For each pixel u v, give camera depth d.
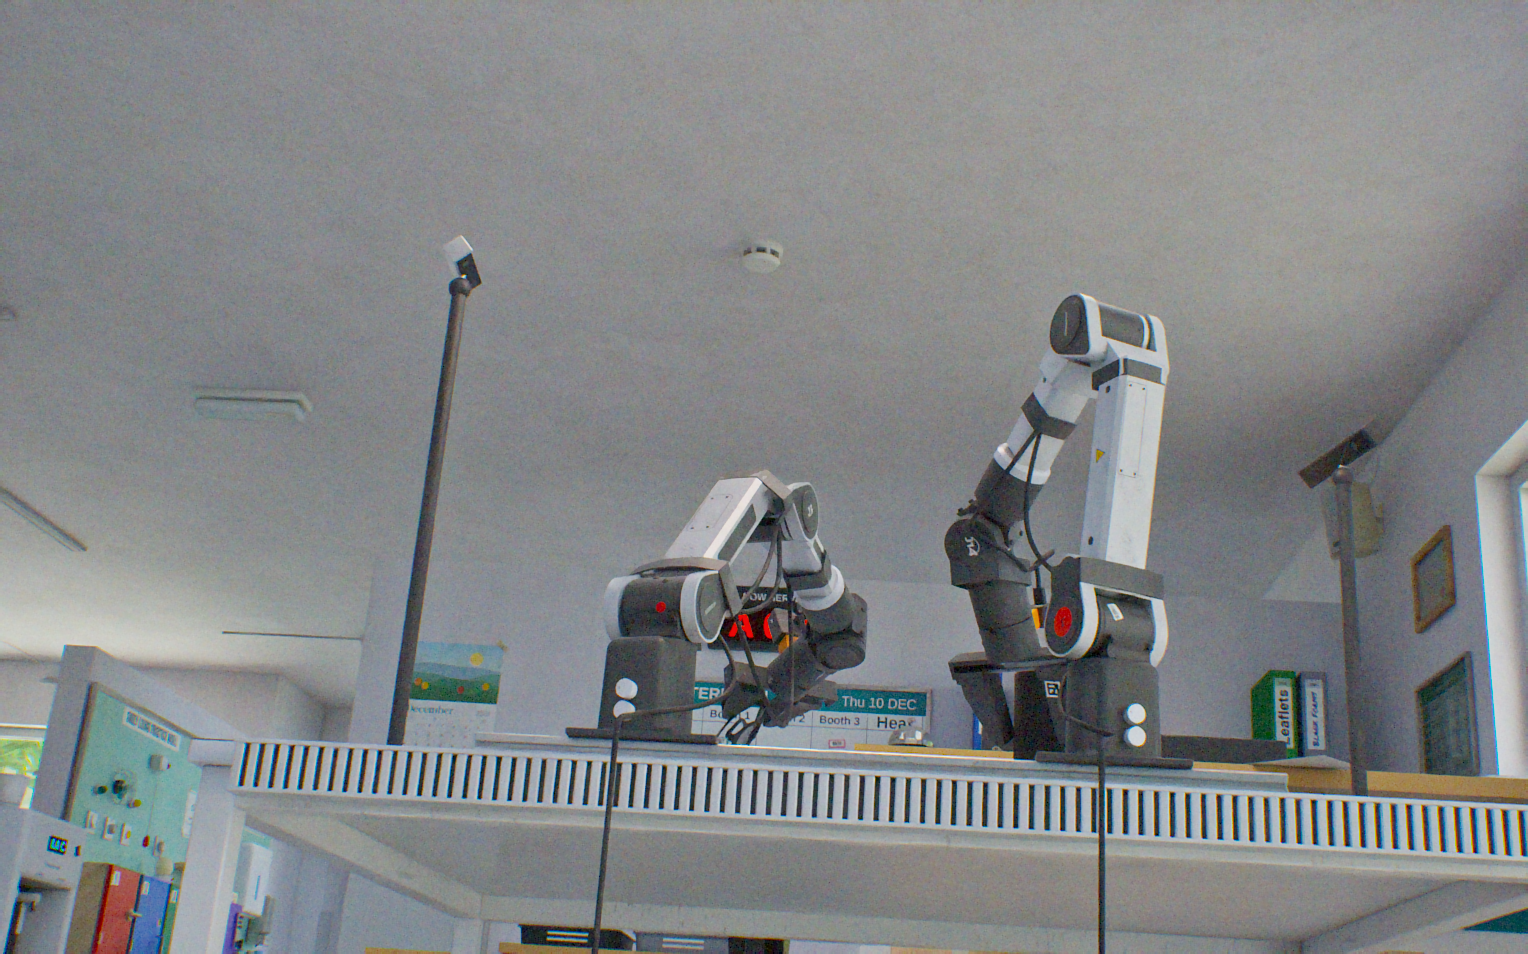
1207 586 6.551
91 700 6.835
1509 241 3.912
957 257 4.149
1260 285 4.191
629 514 6.156
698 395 5.068
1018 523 1.732
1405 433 4.871
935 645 5.296
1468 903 1.613
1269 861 1.390
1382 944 1.916
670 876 2.005
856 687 5.238
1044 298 4.329
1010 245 4.075
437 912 4.979
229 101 3.679
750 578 5.391
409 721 5.267
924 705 5.218
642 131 3.692
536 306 4.556
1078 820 1.371
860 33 3.306
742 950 2.816
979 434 5.224
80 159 3.957
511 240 4.207
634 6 3.268
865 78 3.449
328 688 9.277
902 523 6.065
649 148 3.757
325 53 3.483
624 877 2.042
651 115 3.629
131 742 7.195
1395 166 3.640
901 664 5.279
